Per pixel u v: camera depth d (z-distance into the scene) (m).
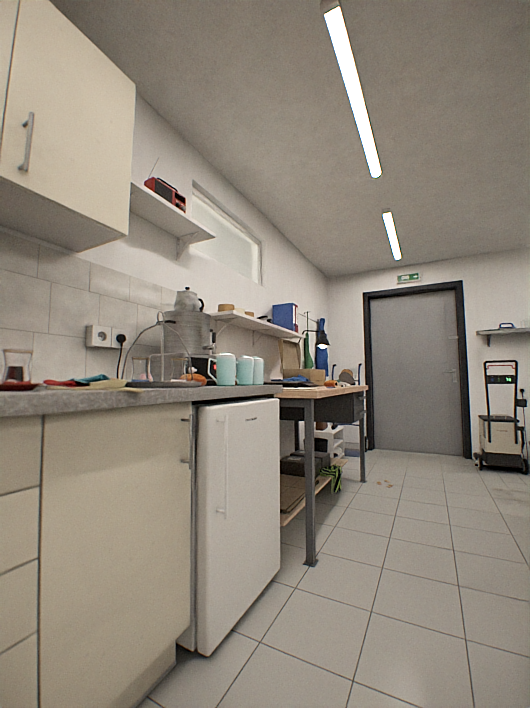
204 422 1.025
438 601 1.255
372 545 1.711
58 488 0.637
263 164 2.110
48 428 0.626
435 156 2.021
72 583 0.650
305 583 1.392
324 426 3.541
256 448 1.285
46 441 0.621
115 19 1.213
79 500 0.675
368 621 1.159
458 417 3.716
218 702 0.854
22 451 0.582
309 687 0.899
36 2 0.843
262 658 1.002
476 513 2.091
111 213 1.055
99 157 1.019
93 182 0.998
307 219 2.852
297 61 1.403
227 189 2.270
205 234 1.740
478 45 1.312
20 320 1.059
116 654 0.729
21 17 0.809
